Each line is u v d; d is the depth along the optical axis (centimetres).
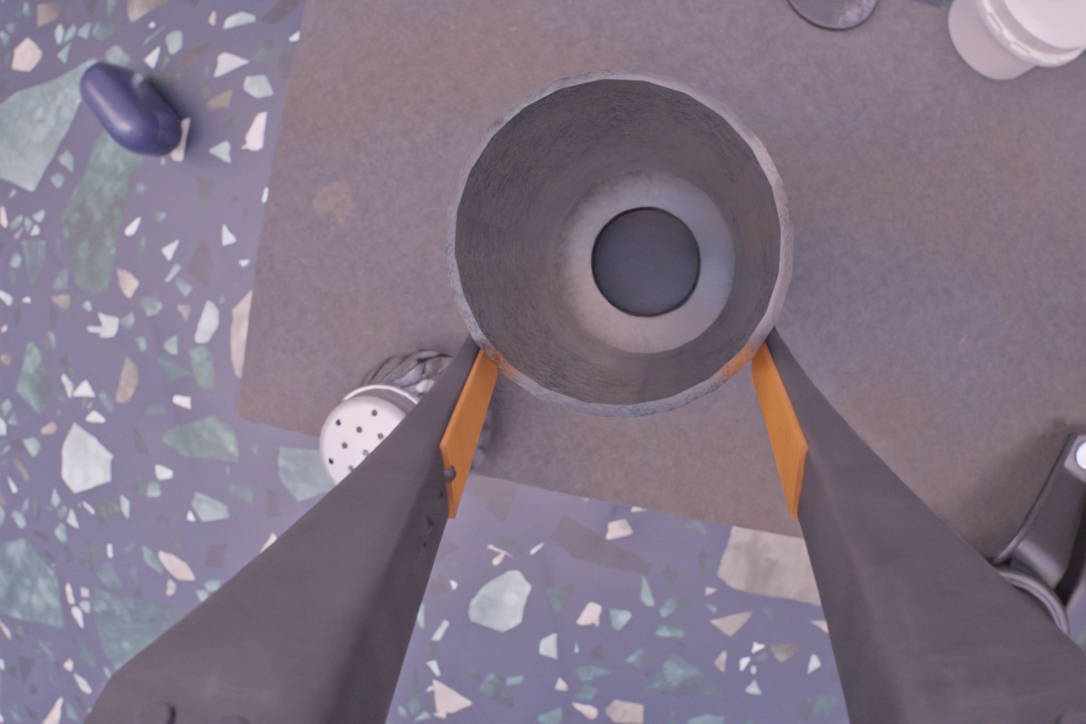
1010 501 32.8
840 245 32.9
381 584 9.8
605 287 34.6
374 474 12.0
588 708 37.3
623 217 34.2
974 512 33.2
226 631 8.7
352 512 11.1
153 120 33.5
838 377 33.5
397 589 10.3
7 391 40.9
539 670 37.4
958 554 9.4
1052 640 7.6
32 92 38.6
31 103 38.6
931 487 33.4
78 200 38.7
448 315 35.8
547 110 16.6
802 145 32.7
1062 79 30.2
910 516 10.3
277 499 38.5
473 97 34.6
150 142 33.7
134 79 34.5
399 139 35.3
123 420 39.6
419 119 35.0
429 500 12.2
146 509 39.9
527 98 14.8
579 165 24.2
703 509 35.1
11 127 39.0
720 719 36.4
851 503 10.7
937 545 9.6
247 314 37.7
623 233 34.2
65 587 41.8
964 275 32.1
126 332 38.9
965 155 31.5
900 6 31.1
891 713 7.5
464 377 15.2
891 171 32.2
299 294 36.8
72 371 39.8
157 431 39.2
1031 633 7.8
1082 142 30.4
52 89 38.3
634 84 15.7
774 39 32.3
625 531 36.0
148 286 38.4
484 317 17.2
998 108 30.9
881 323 33.0
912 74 31.5
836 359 33.5
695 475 35.0
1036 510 28.1
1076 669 7.1
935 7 30.8
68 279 39.3
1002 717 6.8
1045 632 7.8
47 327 39.8
